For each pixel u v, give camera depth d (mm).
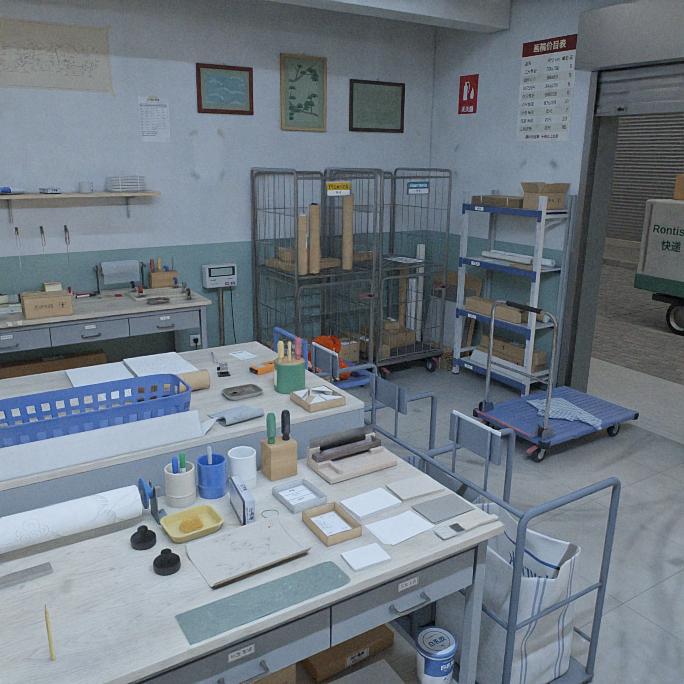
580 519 3212
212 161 4723
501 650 2023
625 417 4069
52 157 4155
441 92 5528
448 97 5464
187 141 4591
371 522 1746
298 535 1683
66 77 4087
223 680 1383
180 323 4184
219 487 1852
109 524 1722
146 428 1910
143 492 1705
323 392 2352
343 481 1967
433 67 5558
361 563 1556
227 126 4720
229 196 4856
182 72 4460
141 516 1762
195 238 4793
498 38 4912
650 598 2632
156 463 1909
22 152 4057
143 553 1598
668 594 2656
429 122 5673
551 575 2173
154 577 1507
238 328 5156
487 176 5208
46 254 4272
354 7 4186
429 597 1689
